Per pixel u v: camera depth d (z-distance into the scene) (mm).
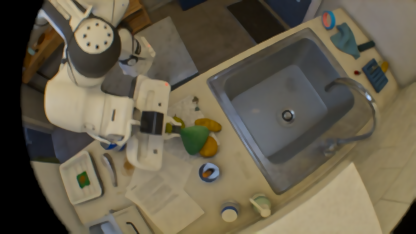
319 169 649
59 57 1538
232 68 774
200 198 629
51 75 1611
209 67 1773
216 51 1823
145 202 616
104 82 795
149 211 607
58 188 553
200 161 672
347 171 150
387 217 183
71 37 190
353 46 781
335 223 134
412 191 177
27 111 1163
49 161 637
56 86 216
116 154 677
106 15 462
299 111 974
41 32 1080
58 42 1142
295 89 1010
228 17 1950
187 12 1992
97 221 414
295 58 991
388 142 431
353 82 396
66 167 629
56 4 173
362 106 715
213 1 2034
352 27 850
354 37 764
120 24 1804
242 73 808
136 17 1864
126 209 529
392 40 666
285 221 139
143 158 343
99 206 598
